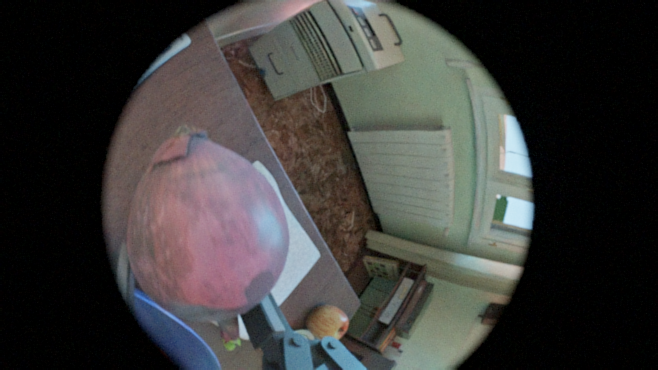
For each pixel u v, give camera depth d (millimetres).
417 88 883
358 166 1612
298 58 689
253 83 925
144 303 141
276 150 1113
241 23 548
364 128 1264
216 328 228
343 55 578
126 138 123
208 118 192
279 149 1125
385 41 564
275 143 1100
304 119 1206
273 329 73
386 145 1166
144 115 133
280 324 77
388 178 1336
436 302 1516
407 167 1169
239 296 51
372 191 1529
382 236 1693
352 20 438
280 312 90
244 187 58
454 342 1083
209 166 53
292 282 313
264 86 974
